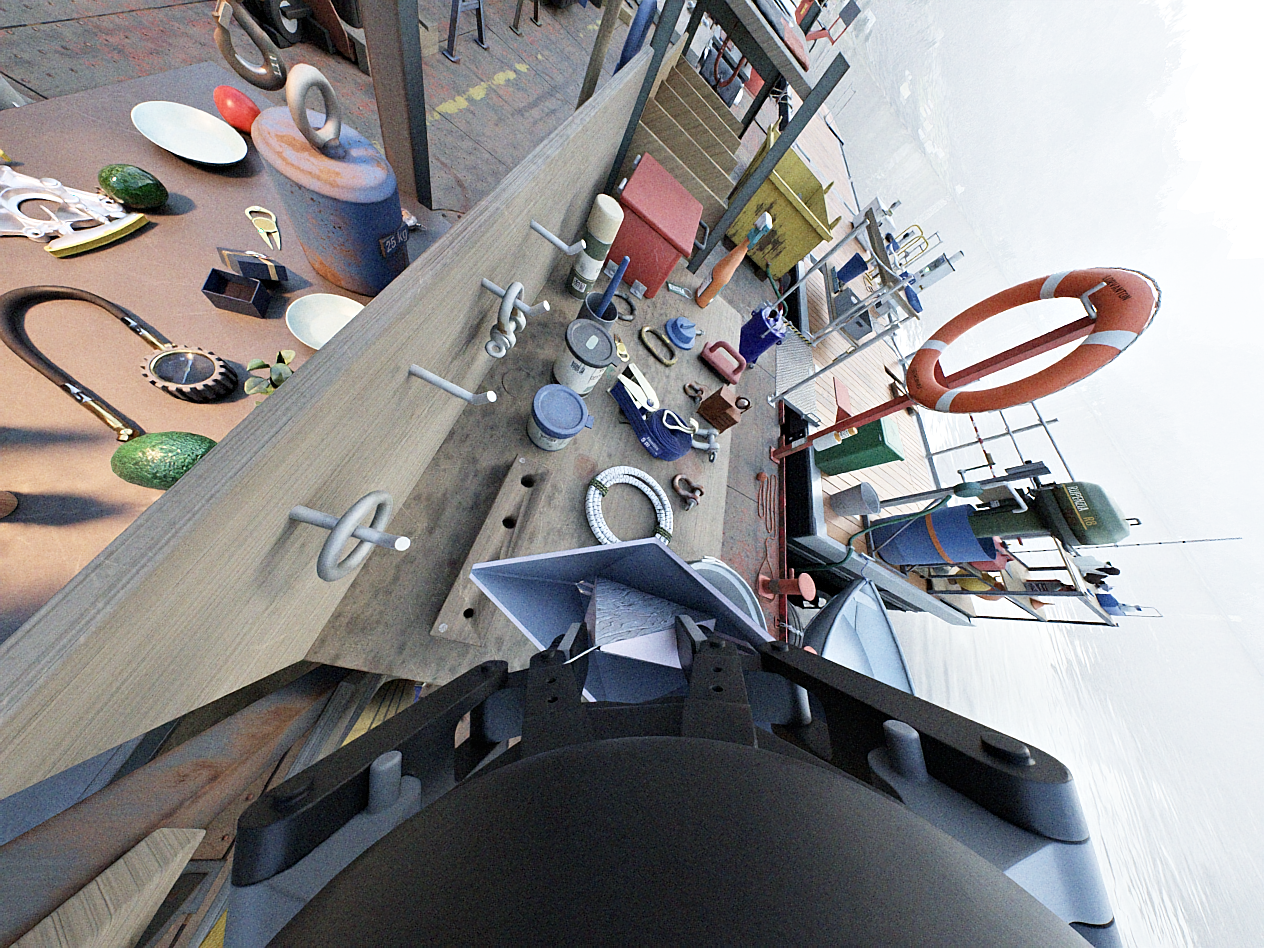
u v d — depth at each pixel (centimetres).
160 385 36.2
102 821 16.5
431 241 63.6
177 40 128.0
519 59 250.3
